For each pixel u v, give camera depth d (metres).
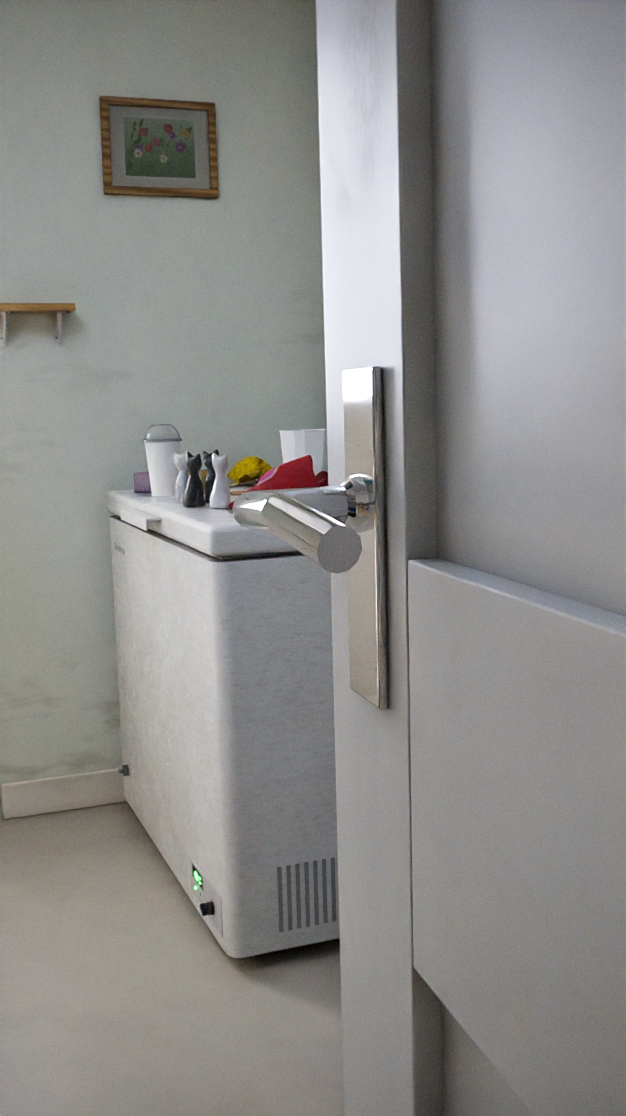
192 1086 1.779
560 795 0.355
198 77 2.924
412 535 0.468
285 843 2.129
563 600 0.367
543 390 0.376
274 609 2.064
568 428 0.362
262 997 2.045
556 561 0.376
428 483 0.468
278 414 3.113
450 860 0.445
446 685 0.437
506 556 0.411
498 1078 0.447
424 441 0.465
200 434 3.042
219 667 2.052
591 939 0.342
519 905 0.388
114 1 2.827
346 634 0.552
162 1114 1.709
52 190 2.831
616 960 0.328
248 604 2.045
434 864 0.461
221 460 2.312
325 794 2.146
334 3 0.507
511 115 0.384
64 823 2.931
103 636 3.015
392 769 0.501
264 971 2.139
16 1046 1.903
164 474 2.670
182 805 2.384
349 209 0.507
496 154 0.397
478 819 0.416
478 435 0.427
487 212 0.407
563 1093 0.365
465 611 0.416
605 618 0.336
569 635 0.343
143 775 2.753
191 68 2.915
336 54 0.509
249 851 2.105
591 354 0.346
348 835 0.570
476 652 0.409
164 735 2.496
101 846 2.771
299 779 2.123
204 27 2.914
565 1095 0.364
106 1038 1.922
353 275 0.507
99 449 2.951
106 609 3.009
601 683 0.327
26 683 2.957
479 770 0.413
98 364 2.924
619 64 0.320
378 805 0.523
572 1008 0.356
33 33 2.768
